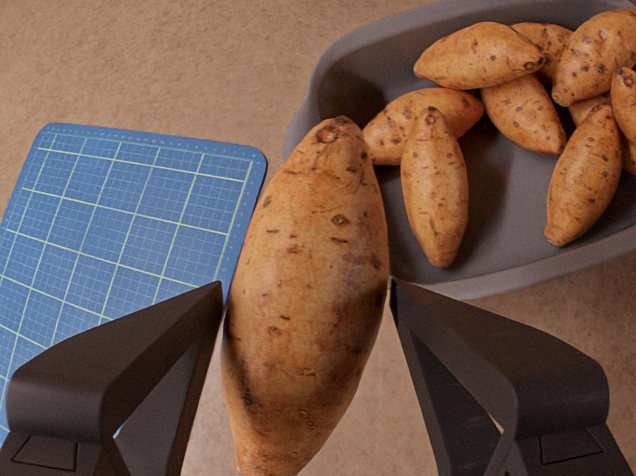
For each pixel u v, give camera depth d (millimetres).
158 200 429
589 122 310
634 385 308
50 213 452
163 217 423
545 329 337
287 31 466
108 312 405
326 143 138
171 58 485
